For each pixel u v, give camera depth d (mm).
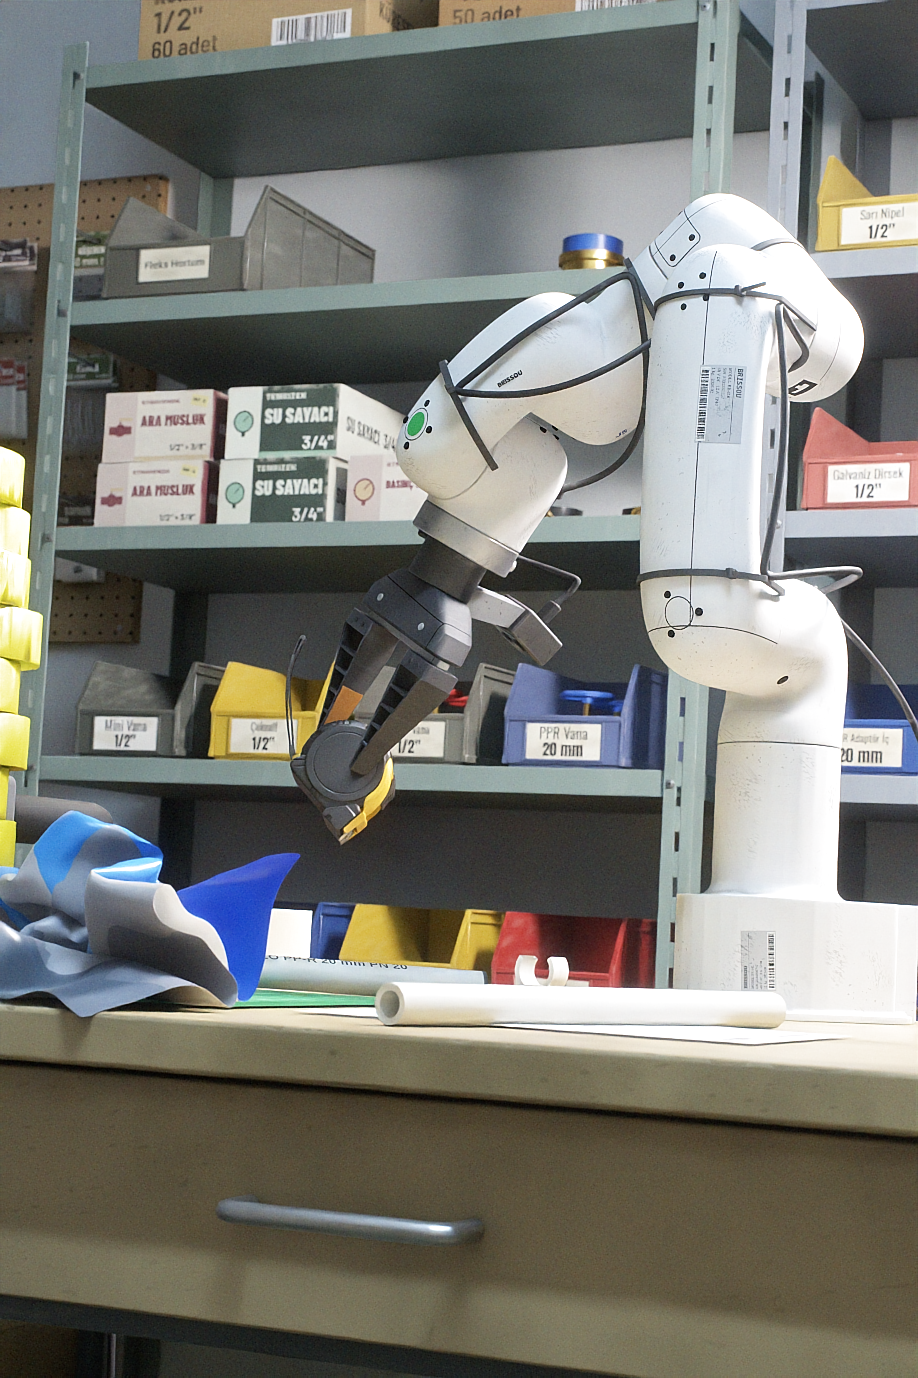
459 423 1668
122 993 1146
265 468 3038
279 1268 1096
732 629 1486
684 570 1488
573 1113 1048
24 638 1396
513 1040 1058
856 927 1537
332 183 3443
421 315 2977
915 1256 981
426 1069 1055
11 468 1401
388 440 3138
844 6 2747
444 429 1675
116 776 3023
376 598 1781
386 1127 1082
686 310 1512
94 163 3613
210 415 3081
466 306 2922
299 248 3168
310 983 1460
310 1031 1081
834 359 1588
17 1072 1163
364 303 2954
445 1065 1052
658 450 1513
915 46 2858
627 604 3191
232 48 3126
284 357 3240
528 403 1657
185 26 3162
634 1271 1028
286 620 3396
